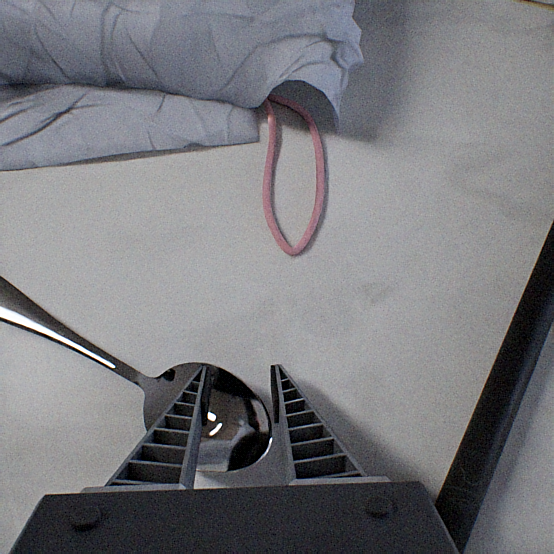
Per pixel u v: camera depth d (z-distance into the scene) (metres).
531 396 0.223
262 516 0.111
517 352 0.217
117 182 0.294
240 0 0.265
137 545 0.103
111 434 0.233
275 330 0.247
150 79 0.304
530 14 0.320
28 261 0.277
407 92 0.302
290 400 0.203
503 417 0.206
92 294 0.264
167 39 0.275
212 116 0.303
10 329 0.260
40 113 0.314
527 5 0.323
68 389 0.244
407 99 0.300
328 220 0.270
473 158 0.278
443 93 0.299
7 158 0.306
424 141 0.286
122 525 0.109
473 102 0.295
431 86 0.302
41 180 0.299
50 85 0.325
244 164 0.291
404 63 0.312
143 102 0.310
